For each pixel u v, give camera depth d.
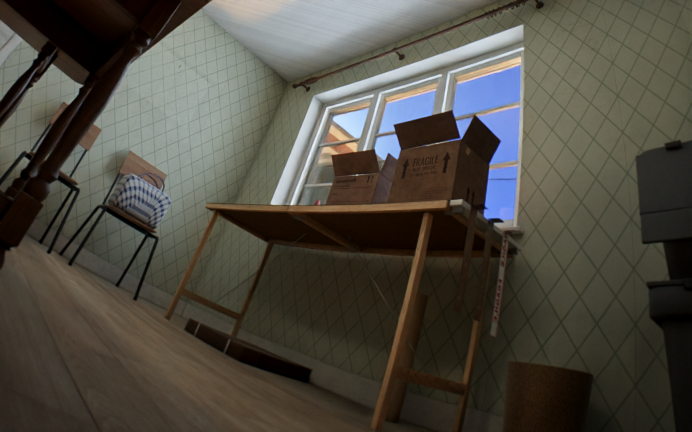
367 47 3.535
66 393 0.360
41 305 0.726
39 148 1.100
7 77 2.682
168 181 3.191
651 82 1.513
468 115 2.477
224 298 2.634
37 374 0.367
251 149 3.794
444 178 1.543
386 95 3.248
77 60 1.273
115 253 2.707
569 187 1.524
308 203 3.629
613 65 1.723
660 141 1.332
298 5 3.471
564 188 1.539
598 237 1.292
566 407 0.810
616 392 0.895
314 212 1.783
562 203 1.501
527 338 1.222
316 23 3.549
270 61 4.204
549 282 1.316
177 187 3.218
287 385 1.311
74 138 0.736
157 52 3.554
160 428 0.394
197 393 0.659
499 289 1.254
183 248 3.042
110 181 2.900
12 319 0.513
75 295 1.128
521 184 1.715
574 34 2.029
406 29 3.225
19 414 0.259
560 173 1.600
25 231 0.610
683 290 0.594
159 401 0.503
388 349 1.582
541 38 2.202
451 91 2.727
